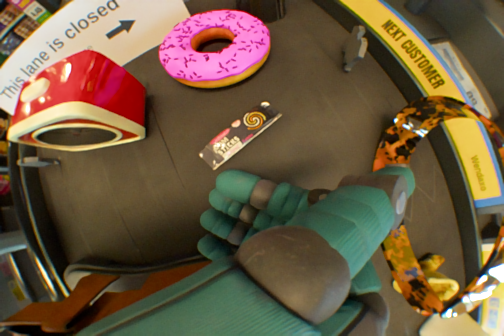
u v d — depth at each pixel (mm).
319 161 144
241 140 139
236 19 134
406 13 160
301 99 154
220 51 128
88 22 116
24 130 74
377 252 127
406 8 160
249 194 68
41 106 74
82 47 132
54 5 1250
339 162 143
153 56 173
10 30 1154
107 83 98
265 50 134
